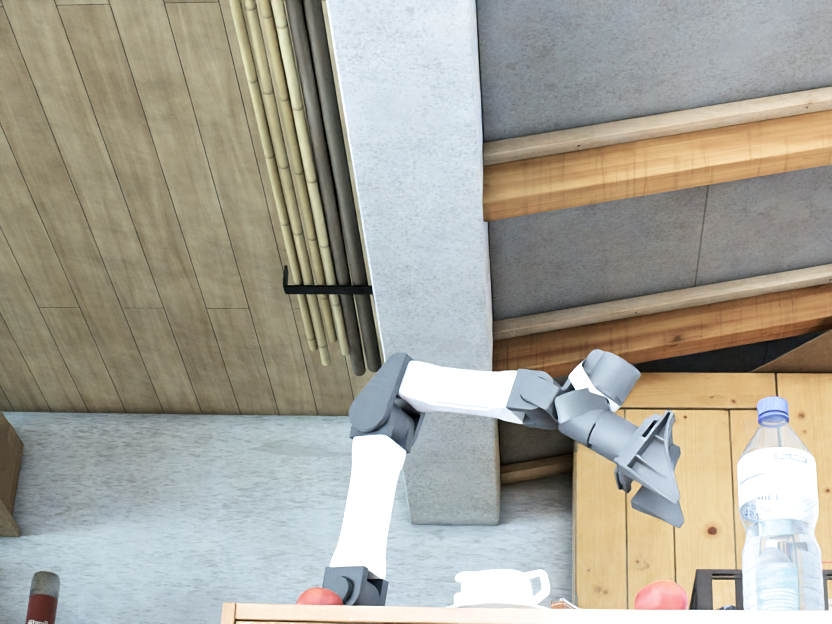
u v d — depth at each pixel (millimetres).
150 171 3985
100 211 4135
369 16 2982
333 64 3626
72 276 4395
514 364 4112
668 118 3529
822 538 4064
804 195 3884
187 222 4161
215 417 5009
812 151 3524
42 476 4947
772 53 3427
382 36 3026
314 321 3980
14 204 4125
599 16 3252
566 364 4119
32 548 4835
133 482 4920
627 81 3433
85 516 4875
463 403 2430
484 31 3238
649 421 2277
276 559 4775
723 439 4211
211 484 4902
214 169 3968
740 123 3553
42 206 4127
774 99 3537
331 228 3645
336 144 3390
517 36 3265
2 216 4171
